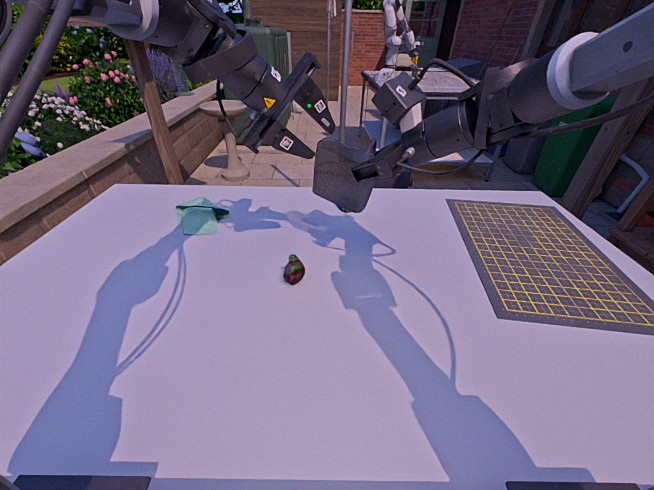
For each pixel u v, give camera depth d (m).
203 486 0.310
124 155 2.131
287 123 4.585
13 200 1.399
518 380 0.411
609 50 0.209
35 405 0.373
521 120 0.311
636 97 1.367
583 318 0.500
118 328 0.471
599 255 0.645
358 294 0.540
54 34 0.118
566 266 0.612
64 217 1.630
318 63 0.390
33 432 0.348
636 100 1.372
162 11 0.256
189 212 0.721
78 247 0.642
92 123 2.607
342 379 0.408
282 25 5.948
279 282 0.563
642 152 2.546
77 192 1.717
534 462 0.332
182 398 0.383
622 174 2.713
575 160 2.668
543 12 3.718
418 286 0.560
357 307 0.515
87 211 0.768
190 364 0.422
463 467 0.327
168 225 0.720
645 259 1.485
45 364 0.419
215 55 0.331
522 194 0.891
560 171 2.756
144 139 2.328
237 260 0.614
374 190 0.897
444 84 3.060
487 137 0.349
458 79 3.417
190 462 0.327
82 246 0.645
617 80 0.222
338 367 0.422
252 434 0.350
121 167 2.102
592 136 2.531
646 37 0.187
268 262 0.611
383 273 0.589
